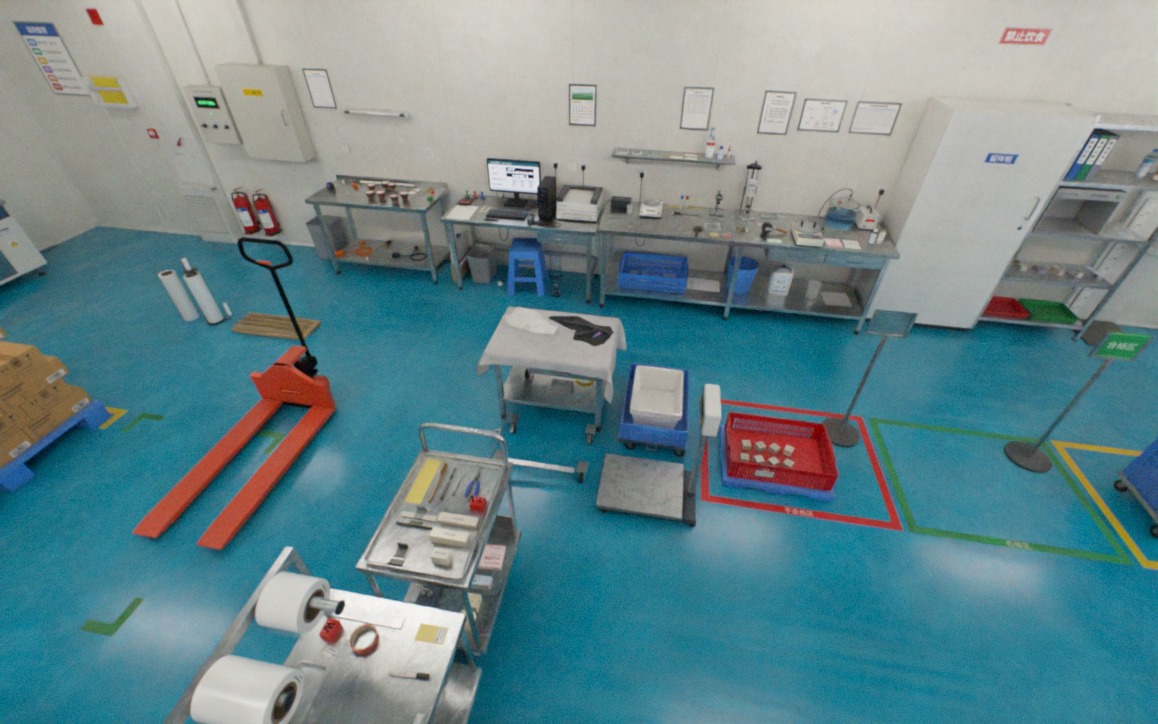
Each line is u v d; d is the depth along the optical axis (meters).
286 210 5.466
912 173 3.972
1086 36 3.479
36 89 5.096
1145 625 2.521
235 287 4.944
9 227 4.755
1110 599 2.622
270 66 4.463
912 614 2.549
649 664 2.354
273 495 3.059
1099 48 3.506
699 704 2.230
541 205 4.431
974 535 2.904
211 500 3.026
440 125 4.618
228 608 2.531
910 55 3.711
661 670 2.335
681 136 4.321
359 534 2.861
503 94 4.361
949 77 3.751
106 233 5.847
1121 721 2.200
